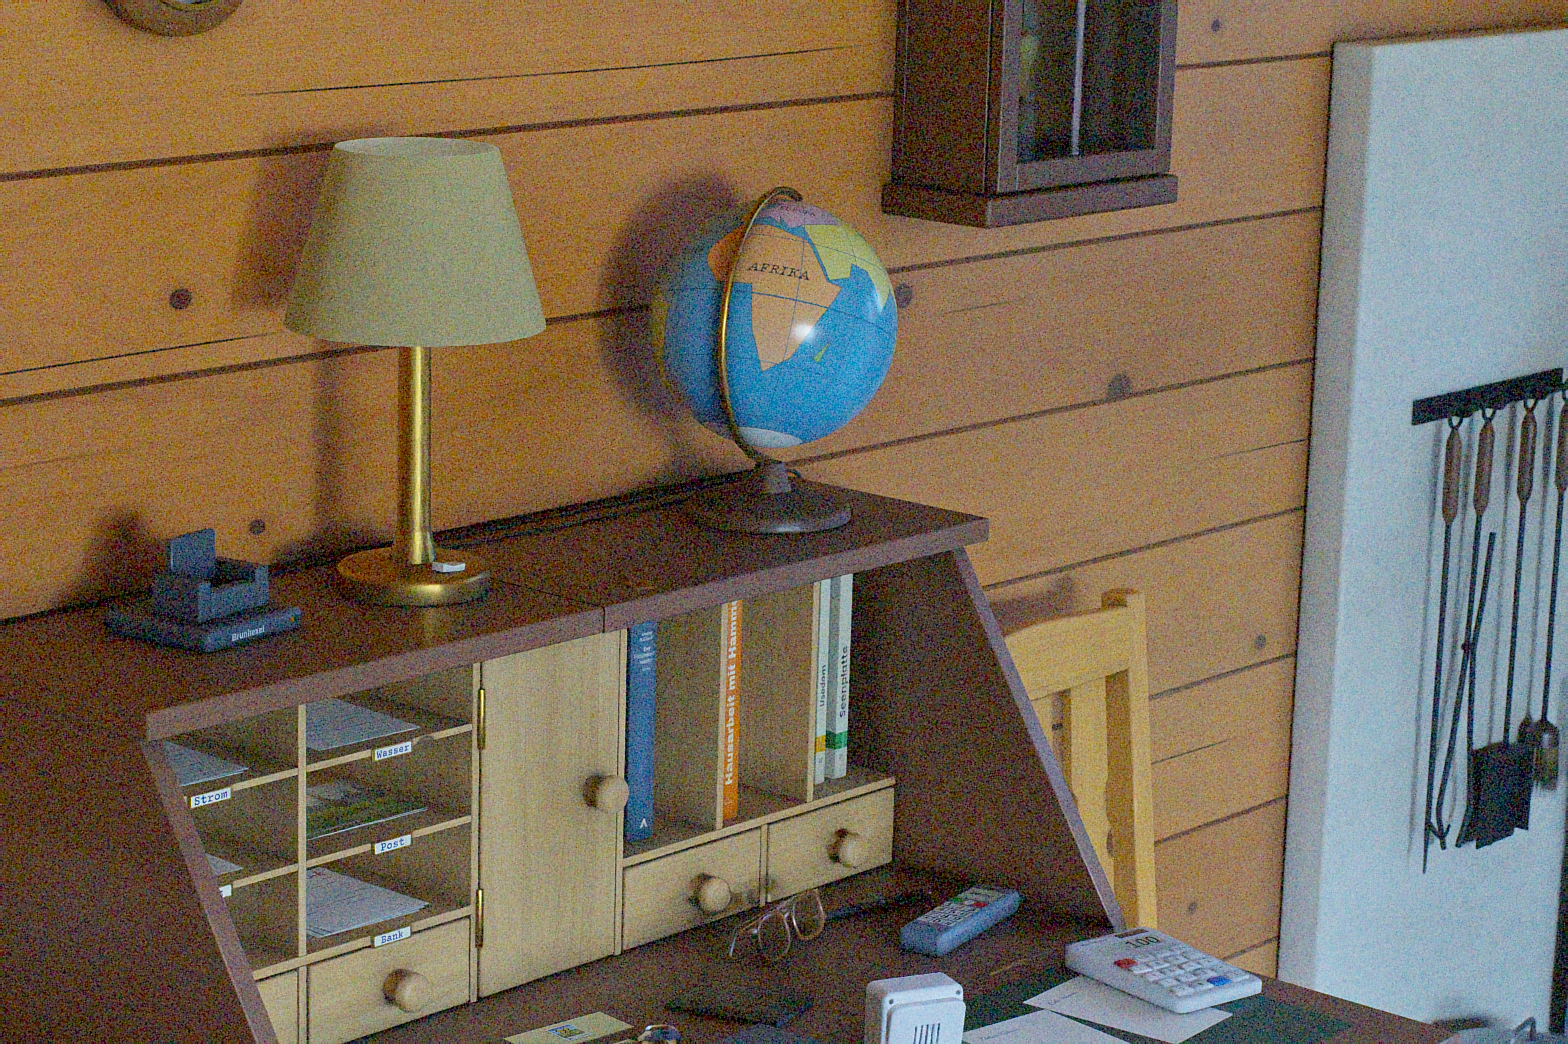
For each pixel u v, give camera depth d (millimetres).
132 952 2671
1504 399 4293
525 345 3229
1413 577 4316
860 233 3547
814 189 3485
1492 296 4346
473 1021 2970
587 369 3293
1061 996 3066
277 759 2838
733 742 3227
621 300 3312
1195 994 3042
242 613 2815
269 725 2838
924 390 3662
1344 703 4247
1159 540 4015
